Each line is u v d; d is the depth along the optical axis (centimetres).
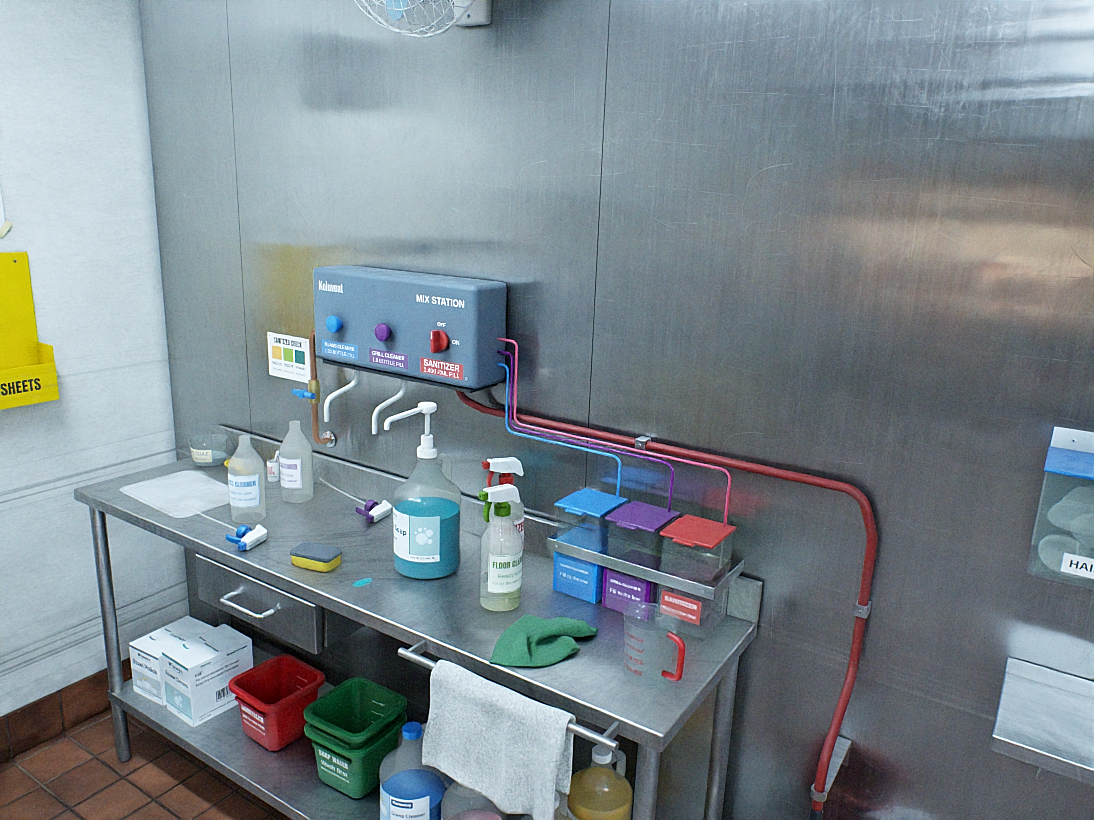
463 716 148.9
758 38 149.3
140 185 256.3
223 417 263.1
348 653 250.9
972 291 138.0
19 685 251.0
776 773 176.6
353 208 213.6
